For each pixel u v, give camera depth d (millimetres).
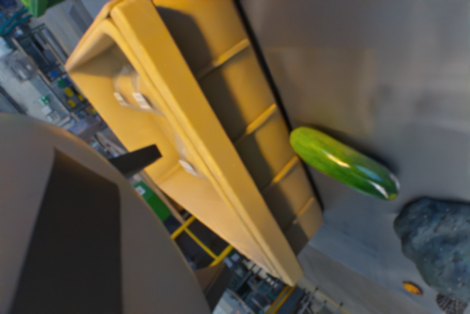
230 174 205
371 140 202
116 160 56
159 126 576
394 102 167
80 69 464
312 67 197
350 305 3456
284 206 272
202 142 185
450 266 171
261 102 228
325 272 3278
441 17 118
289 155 262
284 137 252
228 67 202
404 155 188
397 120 174
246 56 209
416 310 2202
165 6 166
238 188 213
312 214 305
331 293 3711
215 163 195
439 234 180
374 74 164
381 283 351
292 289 4953
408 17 128
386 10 134
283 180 264
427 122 158
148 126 562
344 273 2842
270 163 248
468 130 143
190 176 560
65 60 7511
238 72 208
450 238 174
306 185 287
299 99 231
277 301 4895
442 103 144
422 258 188
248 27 216
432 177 182
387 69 155
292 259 276
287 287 5025
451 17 115
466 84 129
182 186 543
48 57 8070
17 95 9719
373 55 156
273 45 210
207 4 181
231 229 390
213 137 190
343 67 177
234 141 215
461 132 146
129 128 539
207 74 191
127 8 140
